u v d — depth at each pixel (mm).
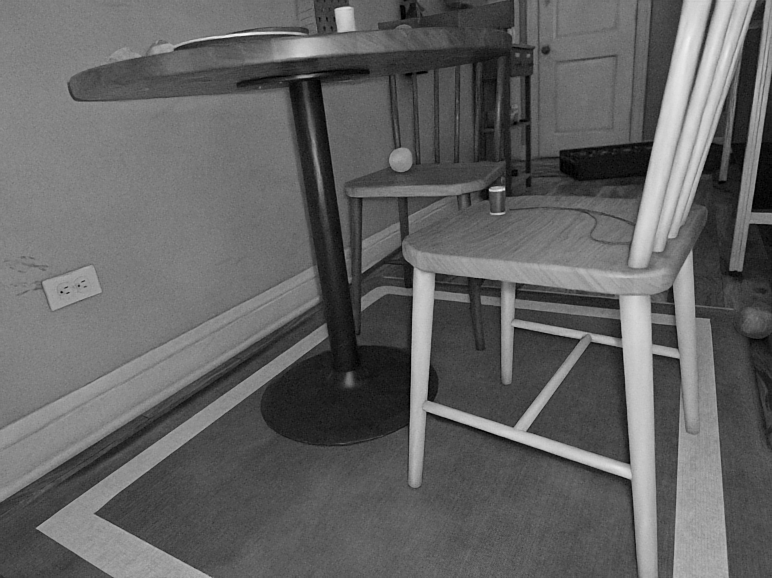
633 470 646
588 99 4257
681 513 794
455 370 1274
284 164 1632
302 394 1187
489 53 862
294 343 1514
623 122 4186
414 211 2442
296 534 834
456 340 1426
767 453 895
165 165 1262
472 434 1031
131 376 1222
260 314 1582
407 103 2285
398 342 1451
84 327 1125
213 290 1430
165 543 843
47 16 1001
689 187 631
